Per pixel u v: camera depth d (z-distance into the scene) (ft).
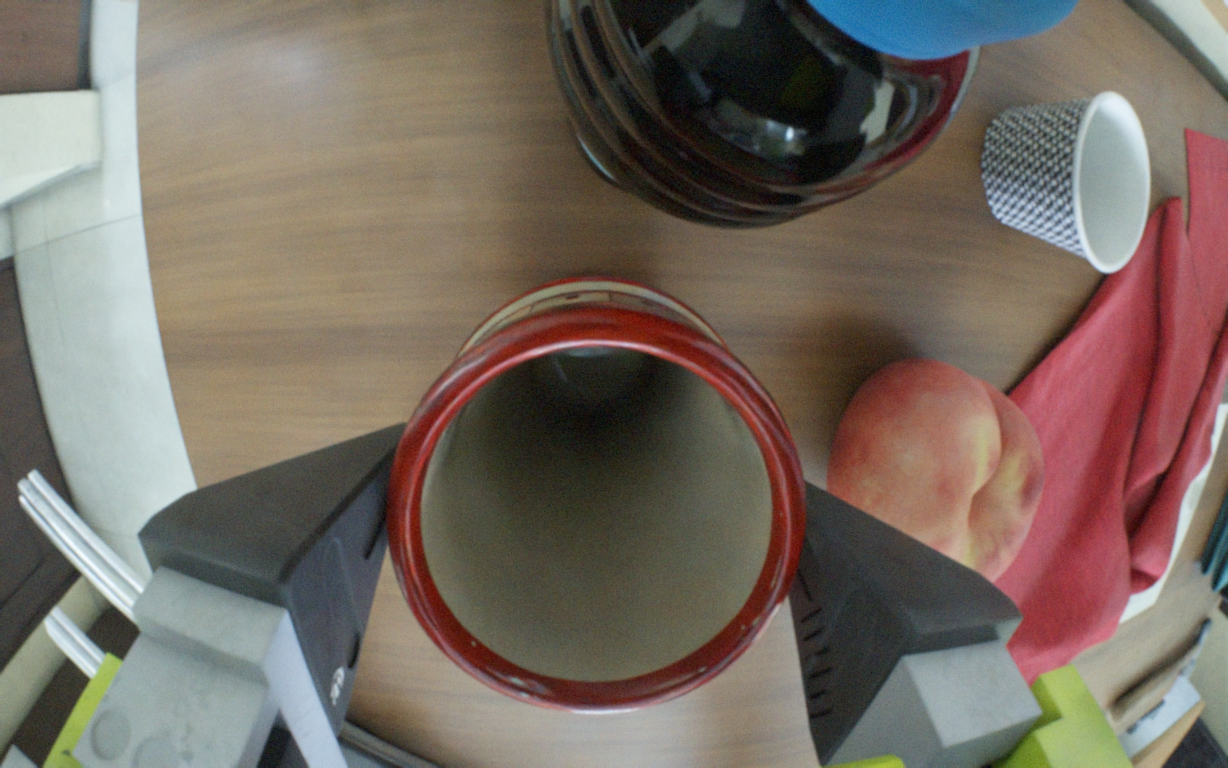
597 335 0.250
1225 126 0.500
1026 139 0.476
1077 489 0.768
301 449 0.683
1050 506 0.776
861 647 0.224
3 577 2.388
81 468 3.423
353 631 0.248
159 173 0.536
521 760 0.931
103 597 3.828
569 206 0.591
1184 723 1.573
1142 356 0.660
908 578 0.228
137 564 3.799
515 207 0.589
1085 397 0.699
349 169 0.563
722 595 0.346
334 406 0.663
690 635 0.348
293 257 0.593
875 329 0.652
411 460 0.266
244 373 0.641
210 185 0.551
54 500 0.691
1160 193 0.573
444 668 0.831
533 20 0.518
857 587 0.239
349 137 0.550
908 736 0.173
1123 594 0.733
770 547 0.305
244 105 0.522
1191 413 0.695
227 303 0.606
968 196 0.591
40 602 2.844
